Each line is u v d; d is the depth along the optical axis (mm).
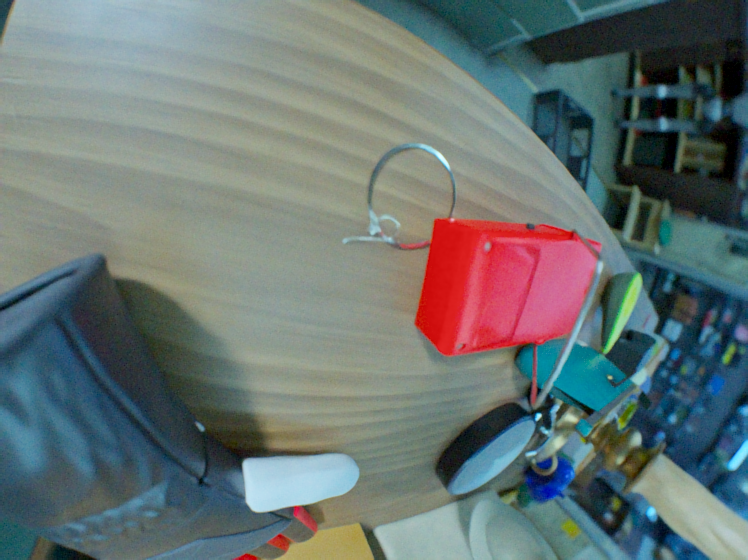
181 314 106
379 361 153
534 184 148
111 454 50
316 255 118
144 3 54
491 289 113
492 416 220
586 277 143
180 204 91
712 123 612
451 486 213
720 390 1659
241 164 94
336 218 115
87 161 70
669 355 2571
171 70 71
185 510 74
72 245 78
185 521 74
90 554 51
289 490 118
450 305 119
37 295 63
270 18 74
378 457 193
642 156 1181
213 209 97
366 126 104
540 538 214
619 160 1350
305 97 92
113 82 63
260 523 113
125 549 59
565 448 521
